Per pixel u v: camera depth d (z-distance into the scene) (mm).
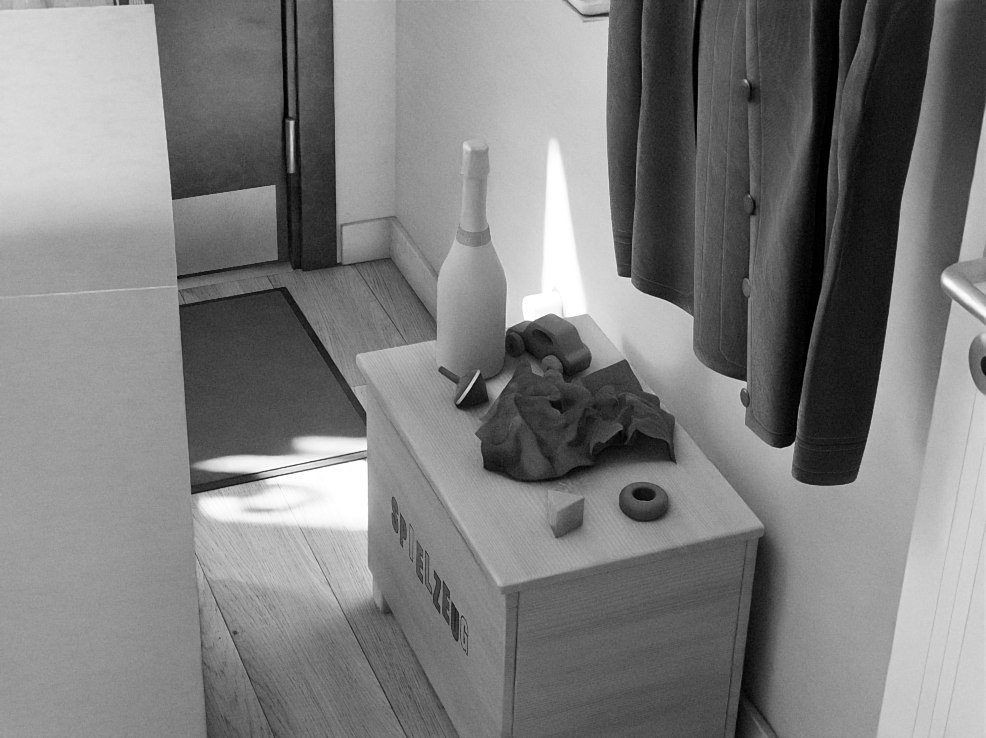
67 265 2000
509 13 2936
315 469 3102
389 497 2644
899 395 2082
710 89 1777
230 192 3511
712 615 2394
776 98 1695
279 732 2602
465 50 3142
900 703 1816
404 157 3535
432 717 2634
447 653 2515
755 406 1807
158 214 1992
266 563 2901
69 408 2083
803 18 1641
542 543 2298
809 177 1646
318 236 3594
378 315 3500
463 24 3129
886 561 2169
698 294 1887
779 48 1672
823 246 1711
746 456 2449
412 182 3516
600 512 2351
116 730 2324
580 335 2688
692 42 1792
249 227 3561
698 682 2446
